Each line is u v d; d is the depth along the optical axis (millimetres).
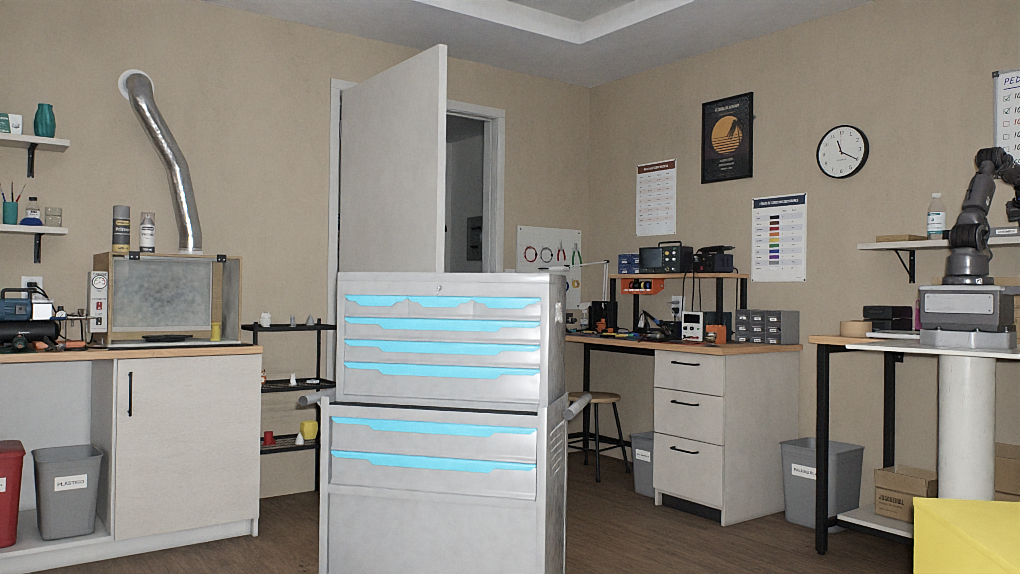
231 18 3716
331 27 3975
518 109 4738
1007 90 3060
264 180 3810
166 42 3542
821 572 2881
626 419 4765
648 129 4654
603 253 4957
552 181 4898
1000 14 3093
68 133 3309
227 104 3704
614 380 4856
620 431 4426
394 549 2026
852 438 3571
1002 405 3064
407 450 2021
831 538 3286
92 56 3363
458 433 1981
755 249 4014
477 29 3977
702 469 3516
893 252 3430
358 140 3867
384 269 3612
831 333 3665
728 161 4159
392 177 3561
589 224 5071
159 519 2976
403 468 2025
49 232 3095
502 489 1959
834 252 3660
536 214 4821
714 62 4257
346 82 4053
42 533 2826
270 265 3828
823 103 3719
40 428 3239
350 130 3947
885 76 3472
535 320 1996
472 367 2038
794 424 3748
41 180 3250
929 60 3316
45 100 3259
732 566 2933
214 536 3155
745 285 4003
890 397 3383
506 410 2006
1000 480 2705
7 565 2734
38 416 3235
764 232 3971
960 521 1257
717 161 4219
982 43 3146
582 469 4507
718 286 3889
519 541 1945
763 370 3602
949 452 2198
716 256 3914
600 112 5002
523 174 4761
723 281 4183
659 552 3081
